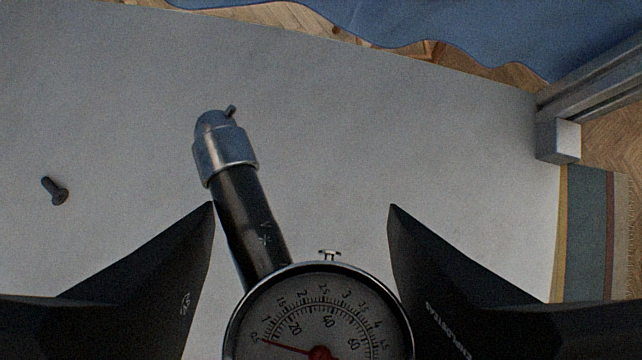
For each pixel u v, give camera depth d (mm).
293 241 351
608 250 1393
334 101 378
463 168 384
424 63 398
